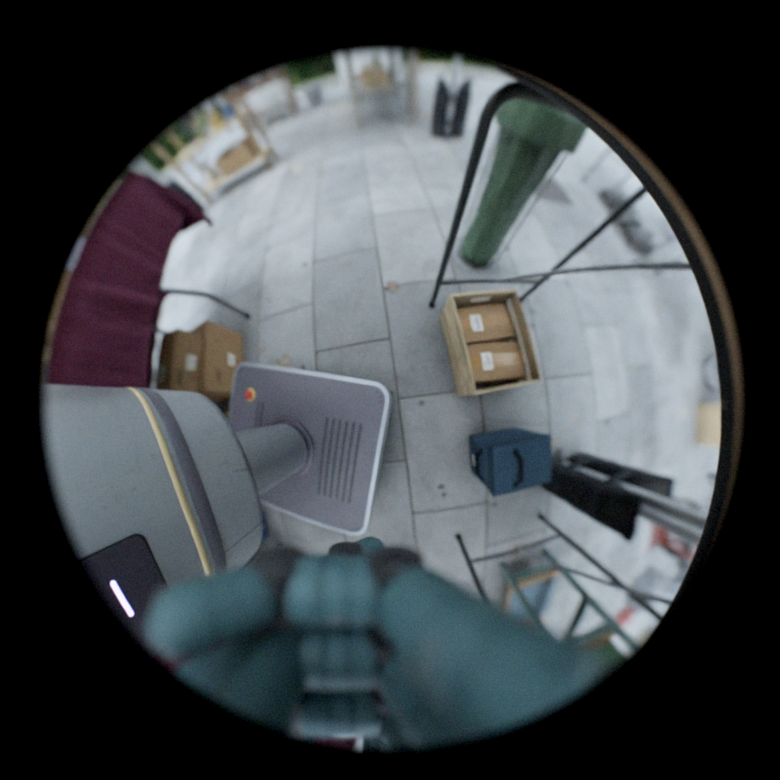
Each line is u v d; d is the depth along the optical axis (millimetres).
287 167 836
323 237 778
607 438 639
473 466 656
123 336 206
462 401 713
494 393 701
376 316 746
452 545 703
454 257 720
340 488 461
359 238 760
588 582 607
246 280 816
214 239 871
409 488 726
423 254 733
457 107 483
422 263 733
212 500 123
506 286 699
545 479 480
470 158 164
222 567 111
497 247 571
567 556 640
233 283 826
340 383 464
